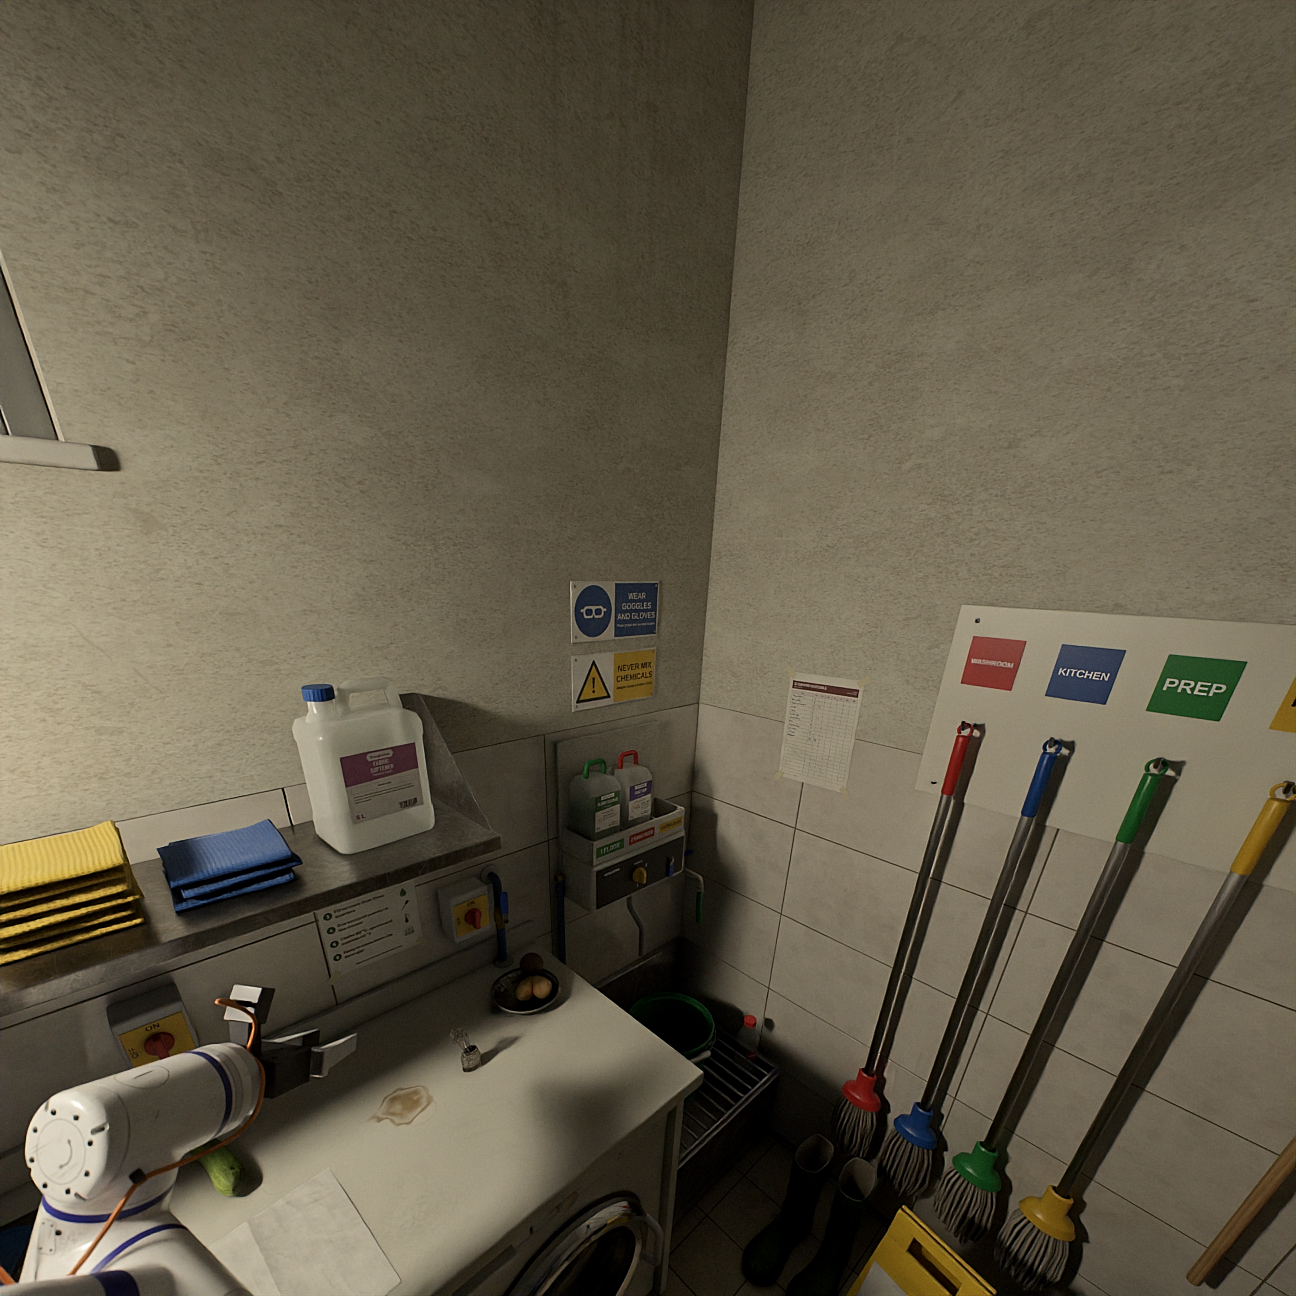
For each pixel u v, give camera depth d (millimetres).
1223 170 840
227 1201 978
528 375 1140
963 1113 1565
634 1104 1172
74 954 745
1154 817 1091
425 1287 870
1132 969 1194
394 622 1123
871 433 1266
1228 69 813
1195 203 866
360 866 973
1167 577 998
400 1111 1143
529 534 1252
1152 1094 1232
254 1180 1012
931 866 1373
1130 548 1021
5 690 802
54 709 841
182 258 781
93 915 774
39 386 782
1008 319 1053
